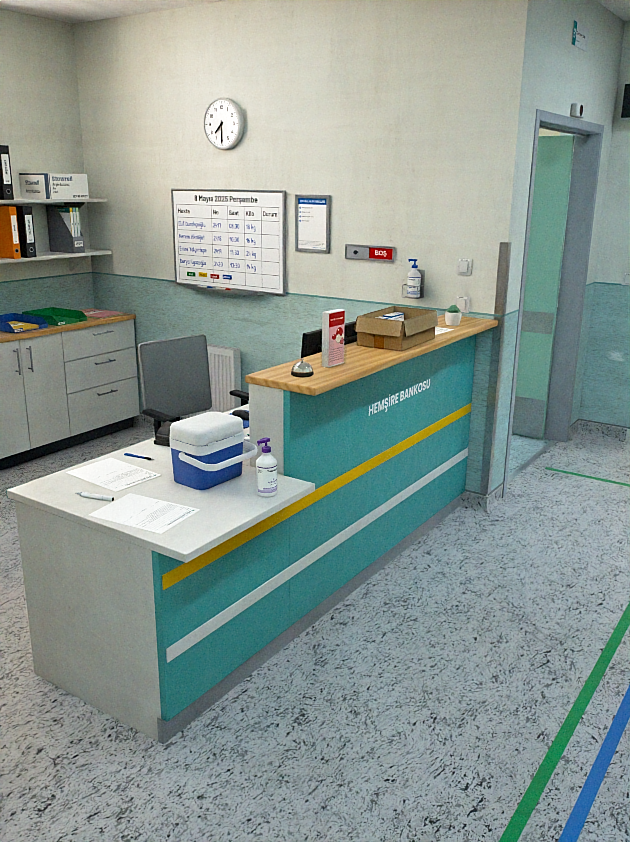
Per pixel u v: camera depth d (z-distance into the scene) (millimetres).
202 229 5026
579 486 4764
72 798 2322
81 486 2742
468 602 3432
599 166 5046
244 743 2557
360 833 2209
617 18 4834
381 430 3408
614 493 4662
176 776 2412
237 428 2784
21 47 4963
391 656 3035
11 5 4717
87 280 5723
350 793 2353
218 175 4867
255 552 2755
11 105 4975
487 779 2414
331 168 4404
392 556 3797
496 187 3902
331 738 2584
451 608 3382
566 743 2573
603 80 4816
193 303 5248
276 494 2691
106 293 5710
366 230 4374
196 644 2560
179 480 2766
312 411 2907
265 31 4429
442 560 3811
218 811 2280
